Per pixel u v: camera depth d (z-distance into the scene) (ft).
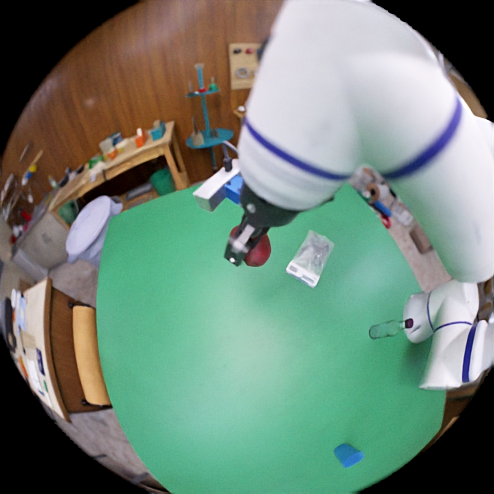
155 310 1.456
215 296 1.560
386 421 0.611
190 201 2.274
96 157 3.001
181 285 1.614
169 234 1.966
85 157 3.168
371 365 1.091
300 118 0.216
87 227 2.307
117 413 0.682
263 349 1.291
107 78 1.576
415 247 4.579
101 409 0.745
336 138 0.222
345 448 0.491
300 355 1.245
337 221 2.049
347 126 0.196
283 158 0.299
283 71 0.164
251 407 0.983
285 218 0.549
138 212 2.214
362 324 1.344
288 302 1.521
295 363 1.208
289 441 0.733
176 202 2.278
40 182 2.149
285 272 1.688
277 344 1.312
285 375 1.151
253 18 1.449
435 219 0.183
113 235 1.989
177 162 5.293
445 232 0.173
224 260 1.770
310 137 0.238
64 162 2.634
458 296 0.587
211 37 1.912
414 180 0.176
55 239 3.171
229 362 1.225
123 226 2.075
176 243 1.892
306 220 2.054
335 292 1.551
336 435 0.693
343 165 0.278
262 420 0.901
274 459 0.589
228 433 0.806
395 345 1.149
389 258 1.731
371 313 1.393
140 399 0.895
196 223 2.049
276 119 0.242
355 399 0.914
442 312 0.728
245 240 0.620
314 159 0.274
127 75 1.927
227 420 0.896
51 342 0.627
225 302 1.529
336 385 1.043
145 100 2.963
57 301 1.056
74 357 0.932
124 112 2.904
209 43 2.095
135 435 0.557
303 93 0.178
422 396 0.603
